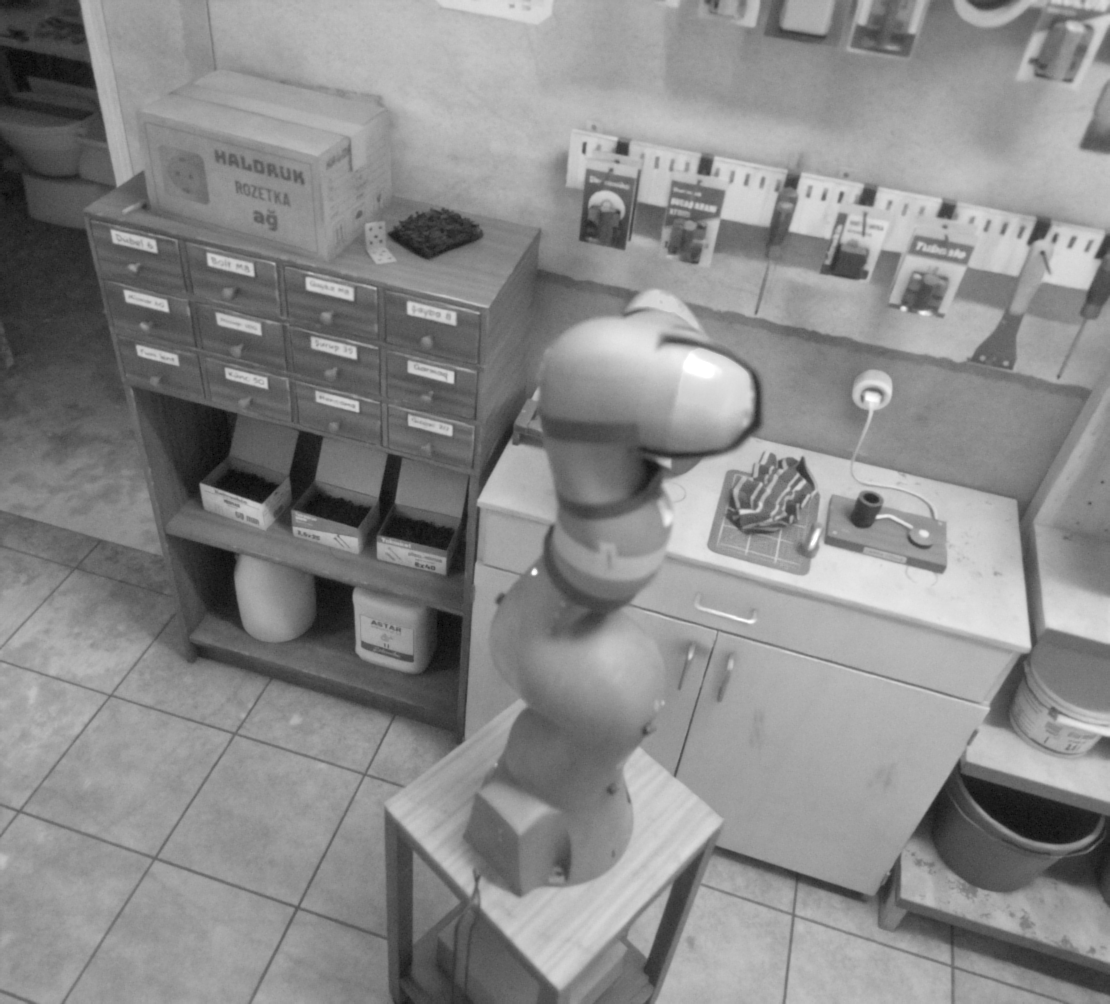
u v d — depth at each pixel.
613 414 1.019
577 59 1.643
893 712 1.814
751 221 1.683
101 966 1.993
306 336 1.771
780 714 1.906
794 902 2.210
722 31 1.554
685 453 1.056
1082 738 1.855
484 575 1.909
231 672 2.543
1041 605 1.711
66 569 2.759
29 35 3.638
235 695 2.492
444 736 2.448
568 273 1.888
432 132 1.795
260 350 1.823
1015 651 1.667
